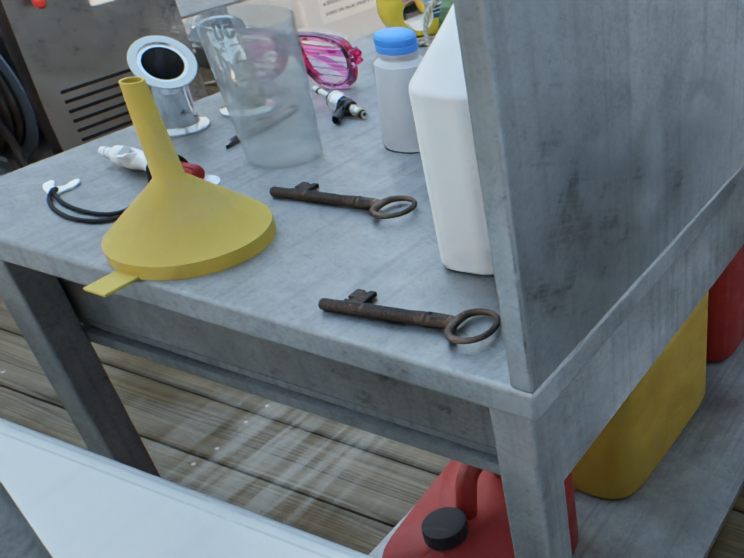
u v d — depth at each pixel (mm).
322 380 724
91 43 2540
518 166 458
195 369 778
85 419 840
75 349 806
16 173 761
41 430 1738
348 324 594
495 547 1113
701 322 1510
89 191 739
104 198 729
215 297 615
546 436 617
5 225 686
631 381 763
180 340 771
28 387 1843
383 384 696
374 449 1732
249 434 1751
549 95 469
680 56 626
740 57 751
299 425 1782
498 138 436
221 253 640
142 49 790
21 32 2359
